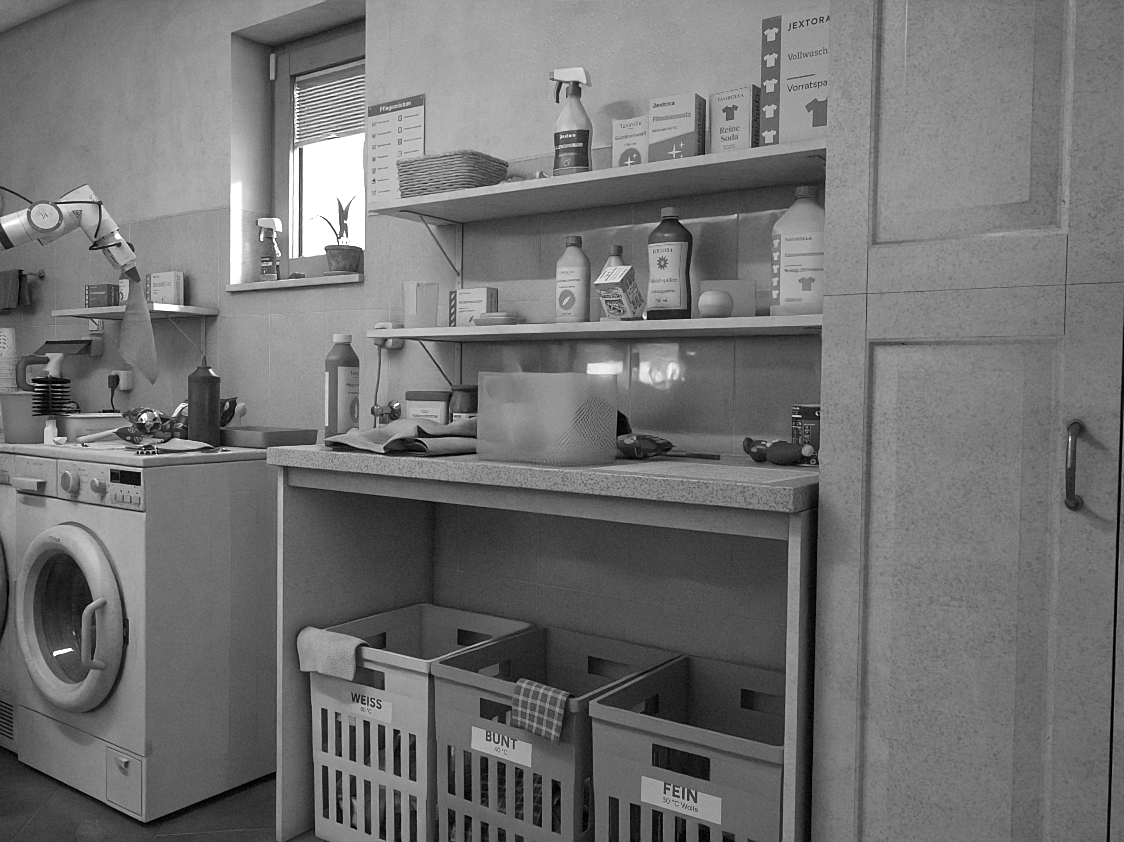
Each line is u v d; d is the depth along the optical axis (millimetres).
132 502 2119
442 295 2426
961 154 1274
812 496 1417
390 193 2520
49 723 2373
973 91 1263
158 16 3130
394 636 2324
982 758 1273
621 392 2120
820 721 1401
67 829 2138
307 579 2124
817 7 1694
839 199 1369
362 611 2263
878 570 1353
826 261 1382
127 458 2135
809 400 1868
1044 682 1234
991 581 1262
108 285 3125
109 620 2134
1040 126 1220
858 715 1369
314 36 2912
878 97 1341
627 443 1821
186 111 3051
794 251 1728
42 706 2388
